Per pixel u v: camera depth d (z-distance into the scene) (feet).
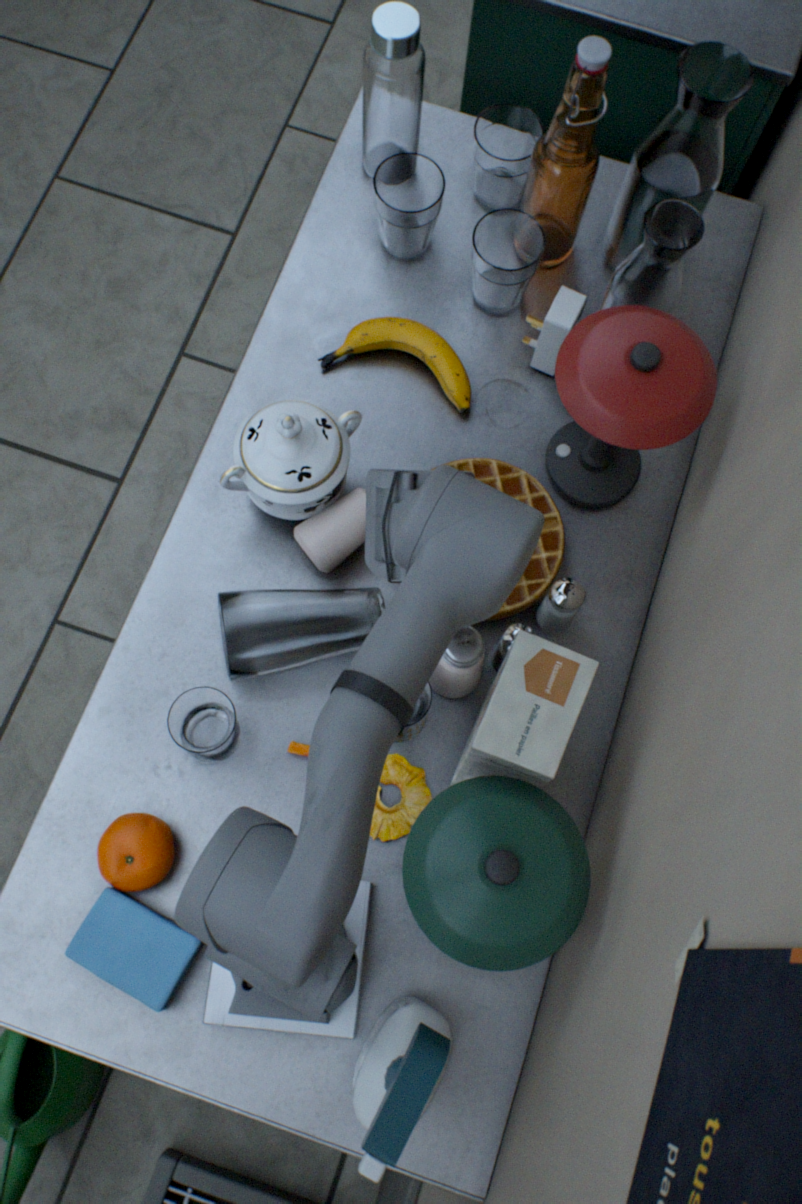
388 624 1.813
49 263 7.310
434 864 2.654
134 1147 5.676
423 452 3.745
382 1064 2.564
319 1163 5.696
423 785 3.371
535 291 3.968
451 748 3.424
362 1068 2.684
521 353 3.885
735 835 1.923
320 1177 5.676
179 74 7.849
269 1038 3.136
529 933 2.616
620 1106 2.068
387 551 2.612
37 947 3.184
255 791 3.353
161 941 3.093
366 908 3.205
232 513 3.640
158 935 3.097
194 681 3.453
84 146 7.618
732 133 4.364
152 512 6.788
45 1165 5.630
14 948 3.180
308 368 3.825
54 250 7.343
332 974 2.724
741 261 4.048
